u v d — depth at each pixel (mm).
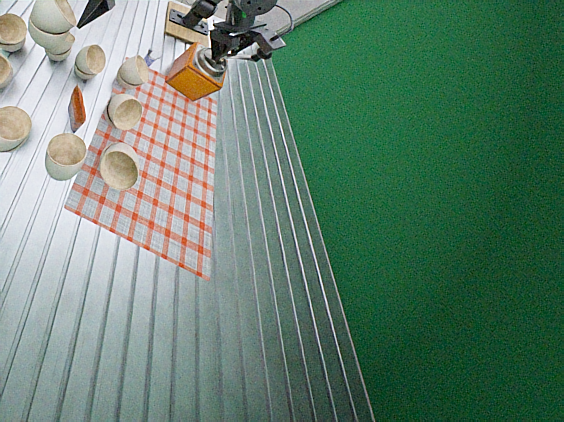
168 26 768
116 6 777
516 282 295
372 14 571
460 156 371
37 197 406
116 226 413
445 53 427
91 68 540
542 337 270
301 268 461
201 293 392
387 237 415
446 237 356
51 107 509
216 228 459
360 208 464
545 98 320
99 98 556
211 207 478
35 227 382
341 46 617
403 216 406
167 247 416
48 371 301
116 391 307
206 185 503
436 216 372
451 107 398
